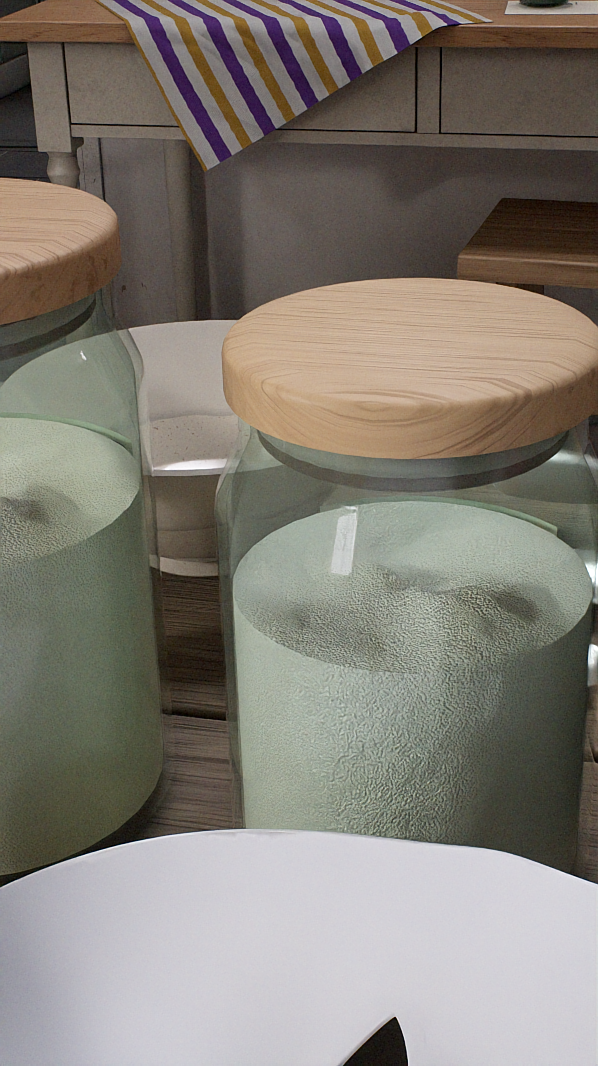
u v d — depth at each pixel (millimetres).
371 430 334
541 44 1804
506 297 389
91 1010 372
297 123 1945
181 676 525
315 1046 355
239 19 1881
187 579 587
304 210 2582
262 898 372
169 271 2688
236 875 375
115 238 392
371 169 2525
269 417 347
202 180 2601
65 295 372
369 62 1839
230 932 374
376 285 401
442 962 342
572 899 311
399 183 2524
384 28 1833
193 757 482
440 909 341
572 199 2470
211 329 648
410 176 2515
